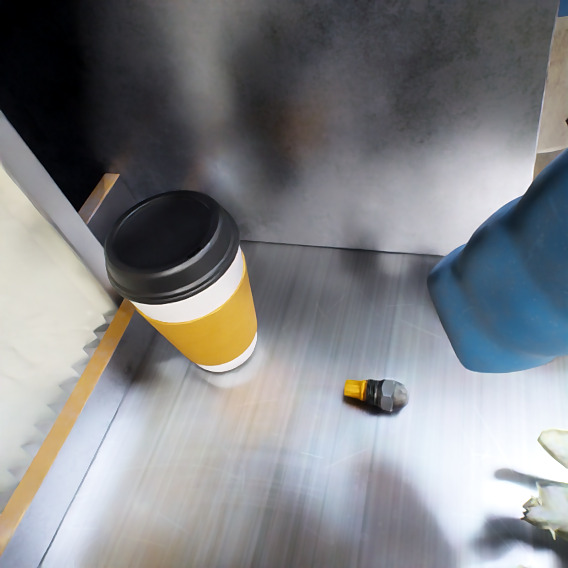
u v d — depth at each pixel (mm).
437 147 259
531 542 224
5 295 243
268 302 327
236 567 237
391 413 267
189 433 281
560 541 223
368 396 262
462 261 129
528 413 256
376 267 329
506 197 274
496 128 243
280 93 256
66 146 331
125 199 347
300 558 234
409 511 238
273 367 297
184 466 270
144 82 273
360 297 317
